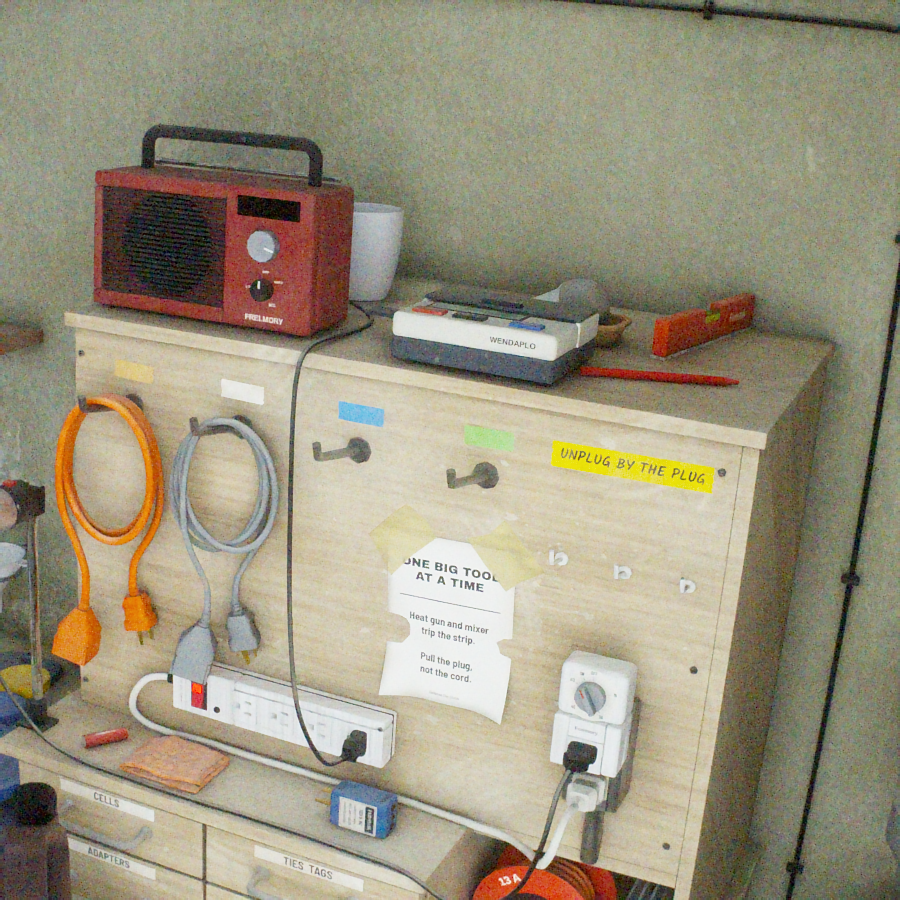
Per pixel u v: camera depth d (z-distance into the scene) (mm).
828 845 1713
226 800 1400
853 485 1589
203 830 1393
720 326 1501
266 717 1429
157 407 1424
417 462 1323
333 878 1338
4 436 2066
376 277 1554
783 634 1647
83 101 1863
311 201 1325
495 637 1338
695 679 1268
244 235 1362
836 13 1463
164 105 1815
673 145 1571
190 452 1346
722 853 1513
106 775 1424
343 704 1406
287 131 1754
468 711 1371
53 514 2066
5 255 1980
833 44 1473
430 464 1318
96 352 1437
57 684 2017
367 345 1369
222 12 1747
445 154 1680
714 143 1552
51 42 1860
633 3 1537
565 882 1385
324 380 1339
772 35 1496
